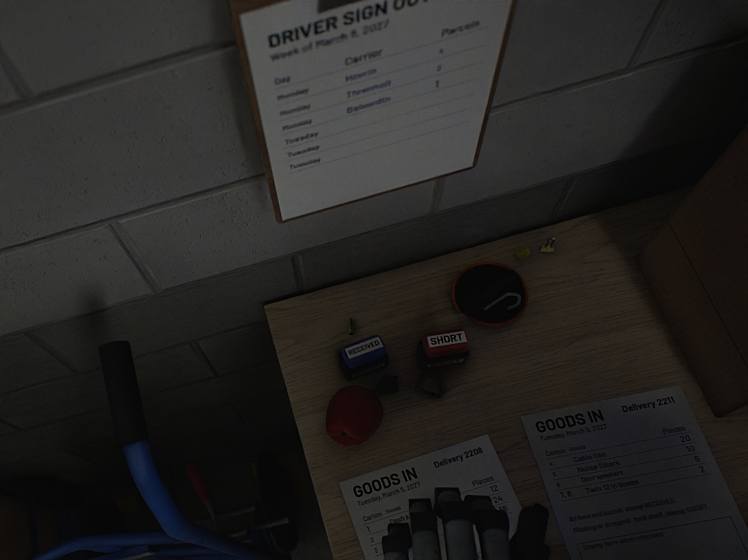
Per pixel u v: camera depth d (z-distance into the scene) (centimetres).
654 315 93.3
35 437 138.6
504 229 101.6
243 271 94.1
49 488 165.4
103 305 93.5
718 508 82.2
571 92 74.1
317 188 68.8
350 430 86.5
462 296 97.5
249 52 50.9
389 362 96.5
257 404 154.6
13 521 156.5
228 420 161.1
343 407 87.2
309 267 97.8
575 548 82.8
